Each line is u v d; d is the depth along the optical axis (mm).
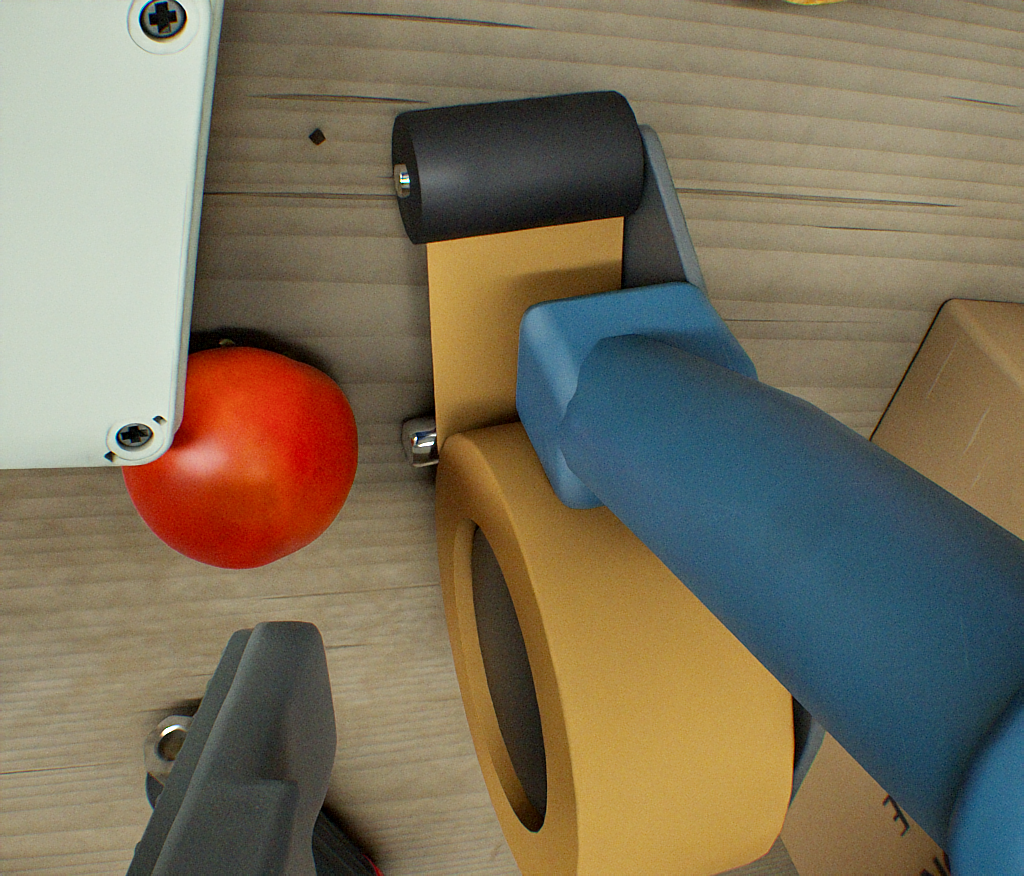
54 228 208
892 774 131
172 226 216
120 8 186
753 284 346
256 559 281
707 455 178
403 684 421
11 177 199
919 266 361
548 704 241
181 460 263
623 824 238
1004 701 116
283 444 266
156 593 356
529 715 278
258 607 373
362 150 280
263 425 264
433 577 388
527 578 239
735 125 307
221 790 128
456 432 306
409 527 369
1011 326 369
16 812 406
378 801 468
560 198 269
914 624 131
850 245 347
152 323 228
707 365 209
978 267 369
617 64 285
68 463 244
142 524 336
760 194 324
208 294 293
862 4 293
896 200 340
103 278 218
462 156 260
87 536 333
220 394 264
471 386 300
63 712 379
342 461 281
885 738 130
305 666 158
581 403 225
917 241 354
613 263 293
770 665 159
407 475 355
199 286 291
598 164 268
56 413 235
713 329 244
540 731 270
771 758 244
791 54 297
